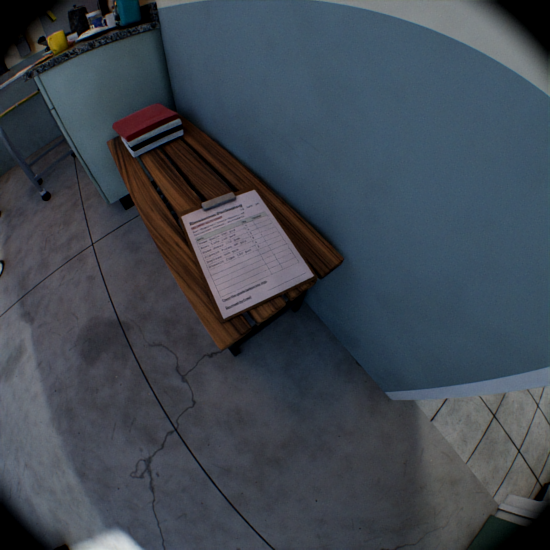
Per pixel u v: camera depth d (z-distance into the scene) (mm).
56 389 707
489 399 768
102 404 713
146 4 491
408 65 207
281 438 719
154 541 488
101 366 781
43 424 626
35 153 1541
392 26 183
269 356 854
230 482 635
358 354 816
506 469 598
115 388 749
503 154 182
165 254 513
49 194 1187
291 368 837
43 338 797
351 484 641
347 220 496
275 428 735
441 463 656
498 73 132
